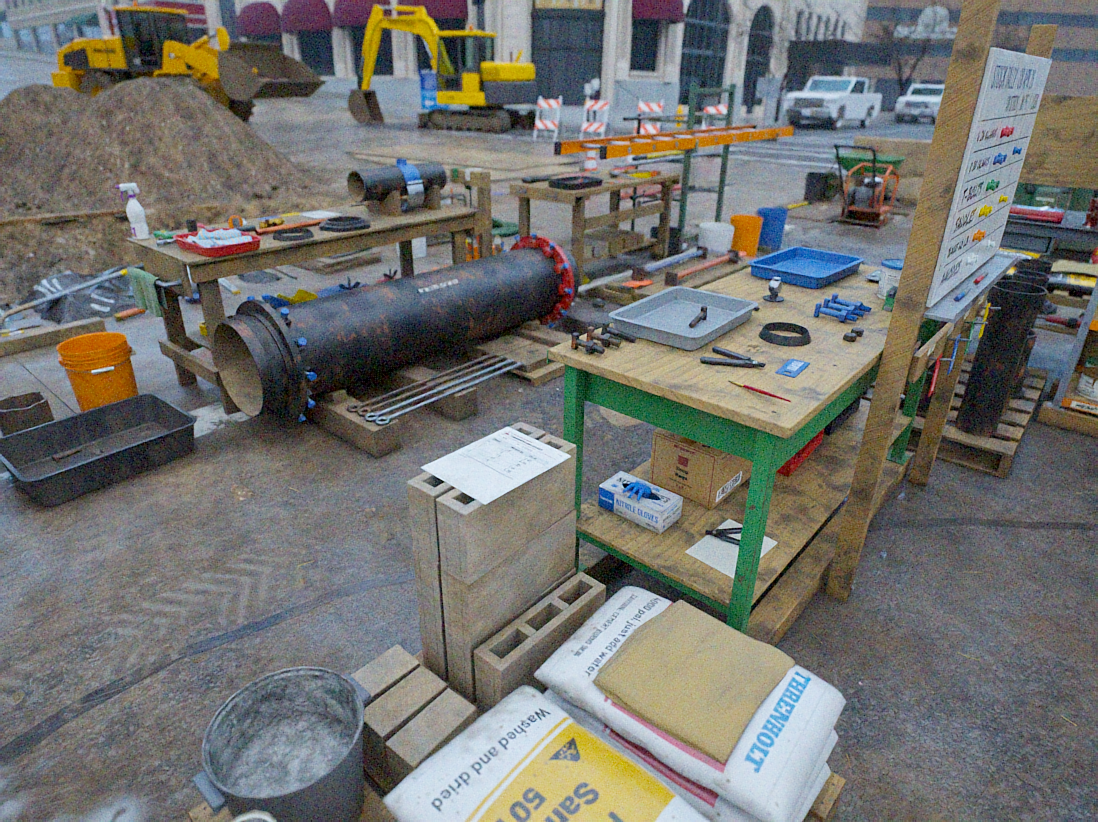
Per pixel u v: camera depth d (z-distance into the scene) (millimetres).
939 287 1828
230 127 10008
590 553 2310
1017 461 3067
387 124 23190
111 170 8966
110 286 4995
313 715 1509
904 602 2233
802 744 1285
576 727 1325
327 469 2954
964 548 2493
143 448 2874
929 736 1774
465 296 3672
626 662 1429
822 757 1404
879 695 1893
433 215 3988
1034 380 3595
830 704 1385
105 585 2269
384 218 3895
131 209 3302
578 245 5073
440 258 6342
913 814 1583
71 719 1792
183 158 9243
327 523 2600
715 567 1927
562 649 1505
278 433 3244
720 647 1472
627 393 1869
